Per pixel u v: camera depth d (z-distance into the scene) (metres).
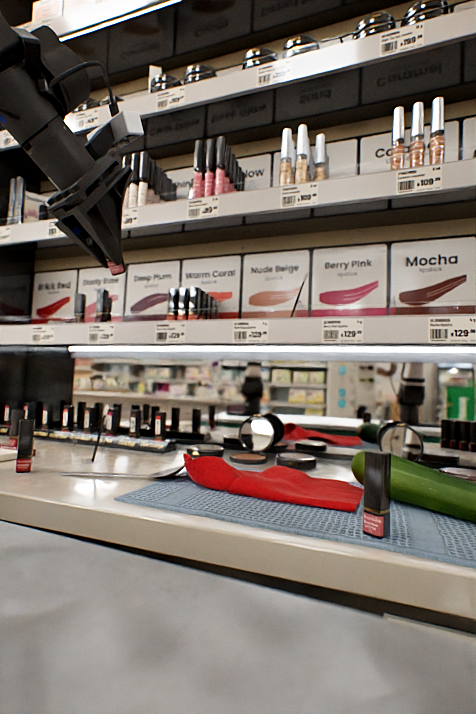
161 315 0.834
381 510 0.310
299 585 0.310
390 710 0.121
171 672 0.132
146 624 0.158
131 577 0.196
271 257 0.759
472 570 0.269
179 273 0.827
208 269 0.804
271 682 0.130
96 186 0.440
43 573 0.197
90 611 0.165
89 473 0.501
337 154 0.729
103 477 0.491
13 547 0.226
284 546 0.305
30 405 0.826
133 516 0.355
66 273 0.933
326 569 0.293
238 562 0.317
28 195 0.889
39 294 0.958
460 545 0.306
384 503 0.312
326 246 0.724
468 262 0.642
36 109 0.381
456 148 0.660
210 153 0.656
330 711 0.120
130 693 0.123
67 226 0.454
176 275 0.829
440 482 0.376
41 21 0.810
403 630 0.162
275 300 0.750
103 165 0.432
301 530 0.324
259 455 0.667
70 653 0.140
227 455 0.695
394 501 0.425
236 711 0.118
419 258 0.668
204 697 0.123
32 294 0.966
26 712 0.115
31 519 0.393
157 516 0.353
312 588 0.306
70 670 0.132
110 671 0.132
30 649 0.141
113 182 0.443
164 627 0.157
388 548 0.296
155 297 0.843
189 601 0.176
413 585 0.273
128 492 0.418
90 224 0.428
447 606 0.265
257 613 0.169
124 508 0.371
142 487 0.441
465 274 0.642
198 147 0.661
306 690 0.127
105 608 0.168
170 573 0.202
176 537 0.337
